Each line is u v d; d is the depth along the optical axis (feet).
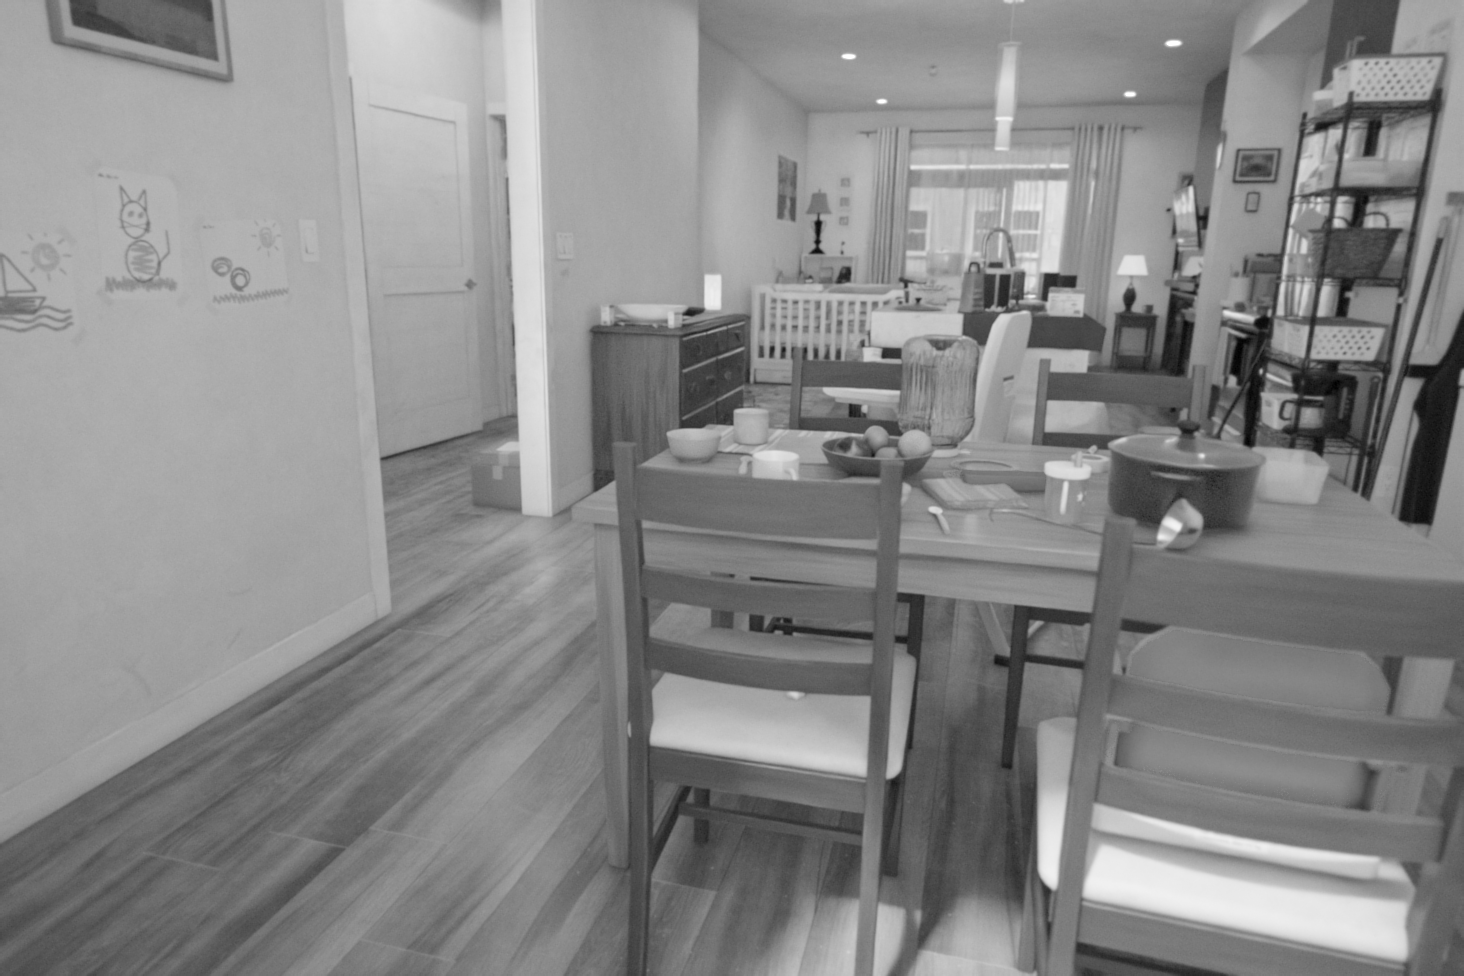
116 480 6.886
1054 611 6.940
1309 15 16.357
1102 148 32.295
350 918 5.579
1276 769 3.639
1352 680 3.418
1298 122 19.619
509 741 7.605
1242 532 5.075
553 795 6.864
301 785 6.942
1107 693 3.343
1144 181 32.733
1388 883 3.637
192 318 7.429
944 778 7.165
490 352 21.443
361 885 5.868
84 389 6.583
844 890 5.890
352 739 7.599
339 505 9.334
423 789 6.915
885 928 5.564
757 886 5.915
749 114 27.126
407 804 6.726
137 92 6.800
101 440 6.742
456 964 5.234
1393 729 3.073
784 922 5.601
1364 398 11.843
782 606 4.243
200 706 7.766
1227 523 4.979
